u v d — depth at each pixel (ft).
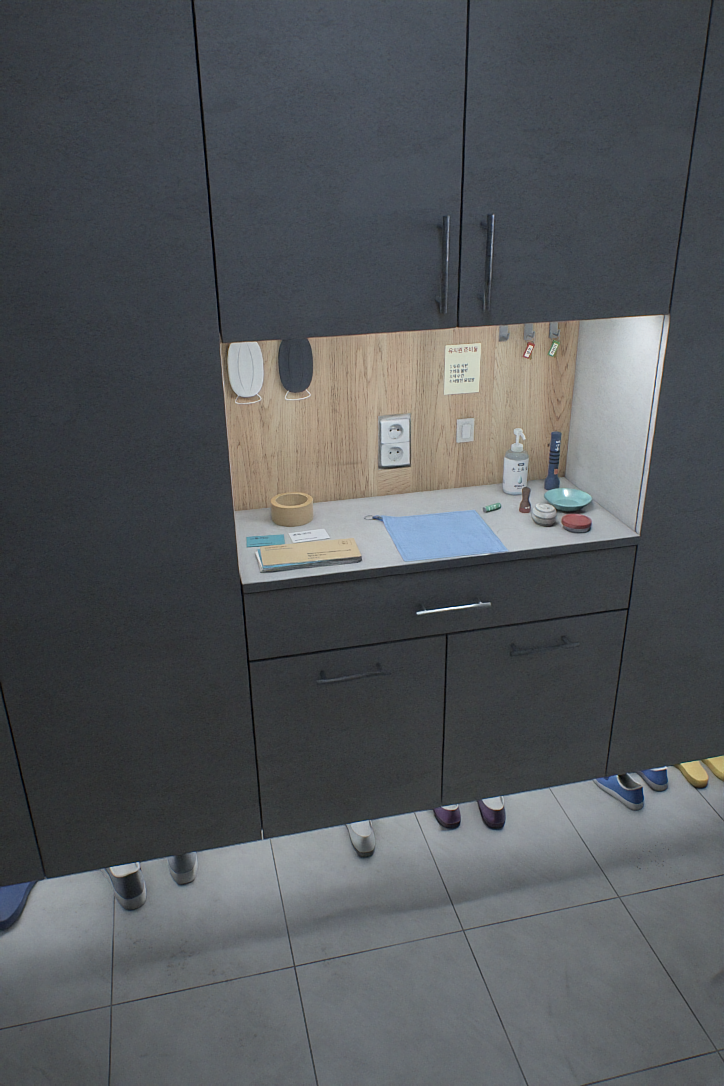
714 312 5.734
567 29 4.790
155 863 7.228
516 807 7.761
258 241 4.882
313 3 4.456
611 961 6.304
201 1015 5.966
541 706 6.840
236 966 6.315
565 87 4.916
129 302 4.860
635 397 6.187
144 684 5.920
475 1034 5.809
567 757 7.142
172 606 5.720
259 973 6.259
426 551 6.131
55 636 5.615
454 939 6.498
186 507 5.451
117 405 5.085
